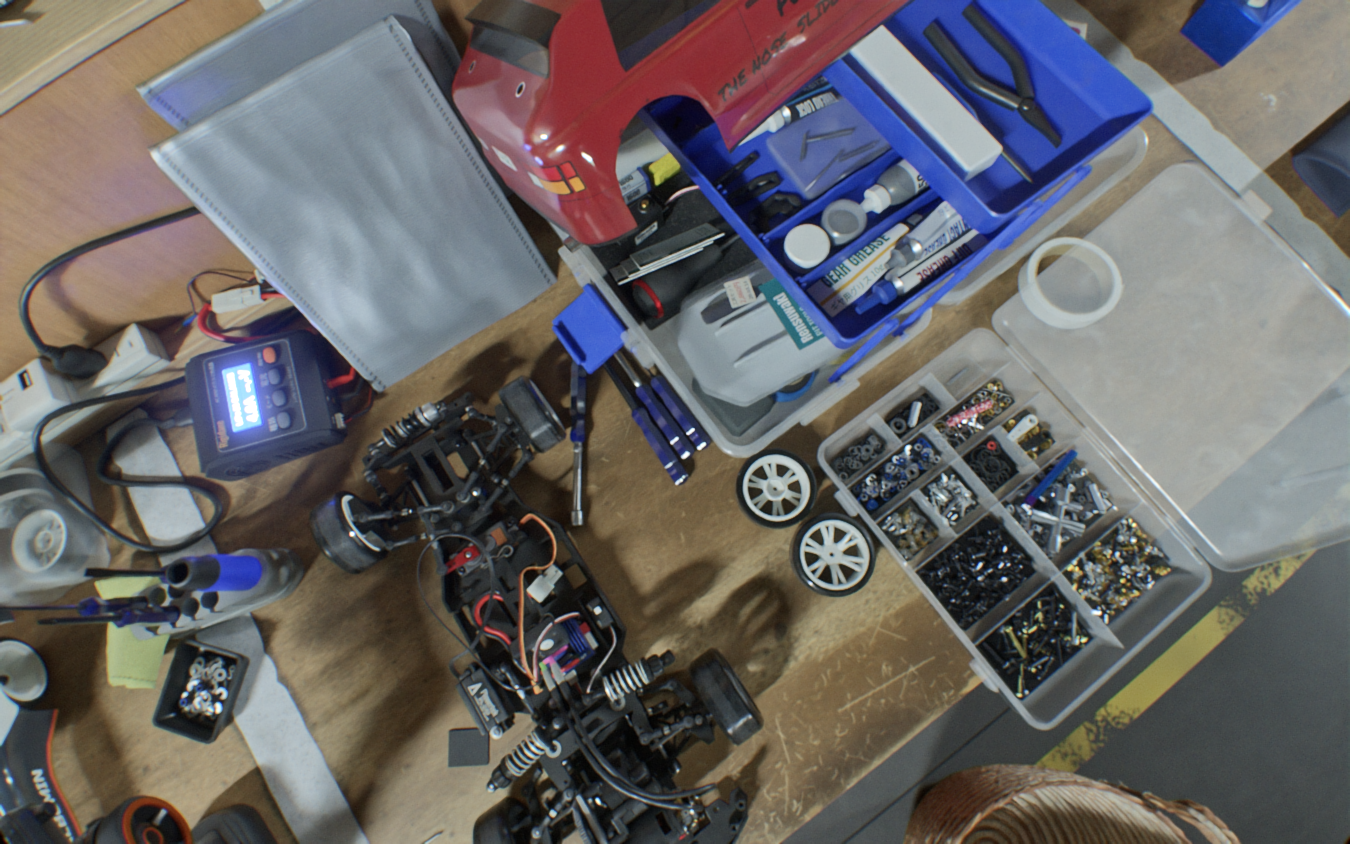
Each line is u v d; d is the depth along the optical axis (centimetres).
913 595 51.4
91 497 55.8
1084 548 51.0
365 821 48.3
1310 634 118.1
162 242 49.9
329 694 50.8
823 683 49.9
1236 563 122.3
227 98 43.0
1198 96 63.3
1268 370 55.5
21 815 31.9
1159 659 118.2
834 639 50.8
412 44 46.2
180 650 50.1
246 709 50.7
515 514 53.3
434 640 51.7
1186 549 123.4
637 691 47.1
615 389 57.0
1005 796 86.4
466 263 54.9
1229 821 110.0
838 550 51.3
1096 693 117.1
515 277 57.8
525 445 53.0
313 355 55.0
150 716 50.7
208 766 49.6
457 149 51.5
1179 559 122.9
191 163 43.8
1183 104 63.1
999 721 116.4
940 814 93.7
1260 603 120.1
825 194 47.6
